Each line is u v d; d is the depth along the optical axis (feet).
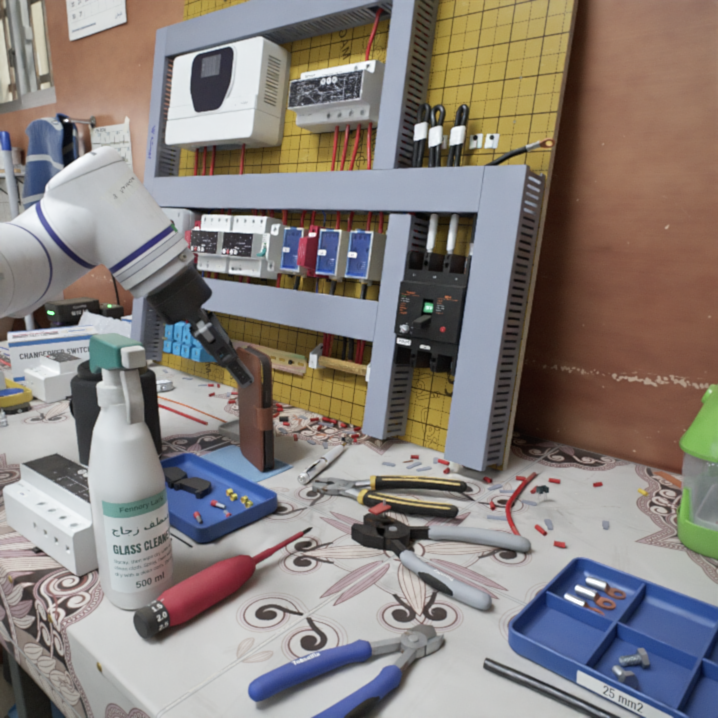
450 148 2.935
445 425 3.082
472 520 2.465
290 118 3.797
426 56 3.107
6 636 2.317
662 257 2.768
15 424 3.515
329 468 2.937
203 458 2.875
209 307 3.991
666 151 2.679
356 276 3.220
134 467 1.847
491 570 2.138
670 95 2.629
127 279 2.575
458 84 3.035
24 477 2.414
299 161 3.746
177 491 2.686
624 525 2.424
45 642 2.027
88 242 2.498
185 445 3.212
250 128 3.661
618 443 3.056
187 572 2.133
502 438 2.844
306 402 3.707
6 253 2.087
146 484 1.864
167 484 2.752
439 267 2.975
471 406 2.762
